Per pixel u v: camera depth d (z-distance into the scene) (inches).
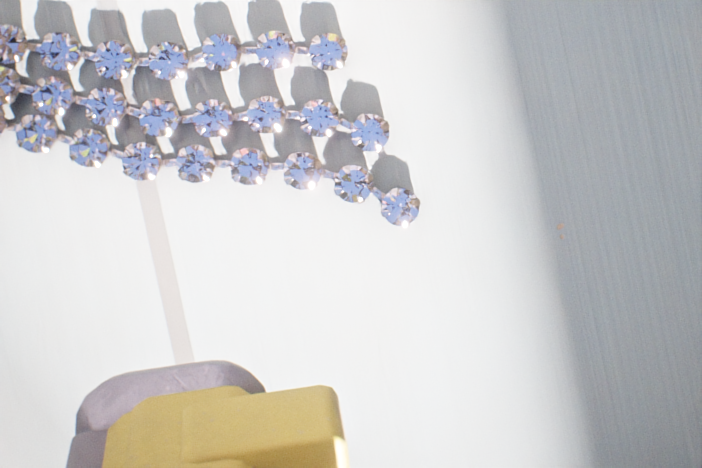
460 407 8.20
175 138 8.02
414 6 8.13
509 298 8.21
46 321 7.98
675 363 8.31
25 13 7.94
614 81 8.24
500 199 8.20
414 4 8.13
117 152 7.97
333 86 8.10
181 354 8.04
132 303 8.02
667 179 8.28
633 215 8.27
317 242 8.11
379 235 8.14
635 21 8.25
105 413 3.43
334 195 8.11
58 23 7.95
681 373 8.31
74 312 7.99
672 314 8.30
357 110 8.11
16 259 7.96
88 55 7.94
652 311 8.29
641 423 8.30
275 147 8.07
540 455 8.25
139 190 8.00
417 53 8.14
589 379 8.26
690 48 8.28
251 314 8.08
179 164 7.88
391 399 8.16
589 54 8.22
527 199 8.21
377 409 8.16
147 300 8.03
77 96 7.97
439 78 8.15
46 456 8.00
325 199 8.11
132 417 3.39
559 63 8.21
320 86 8.09
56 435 8.00
